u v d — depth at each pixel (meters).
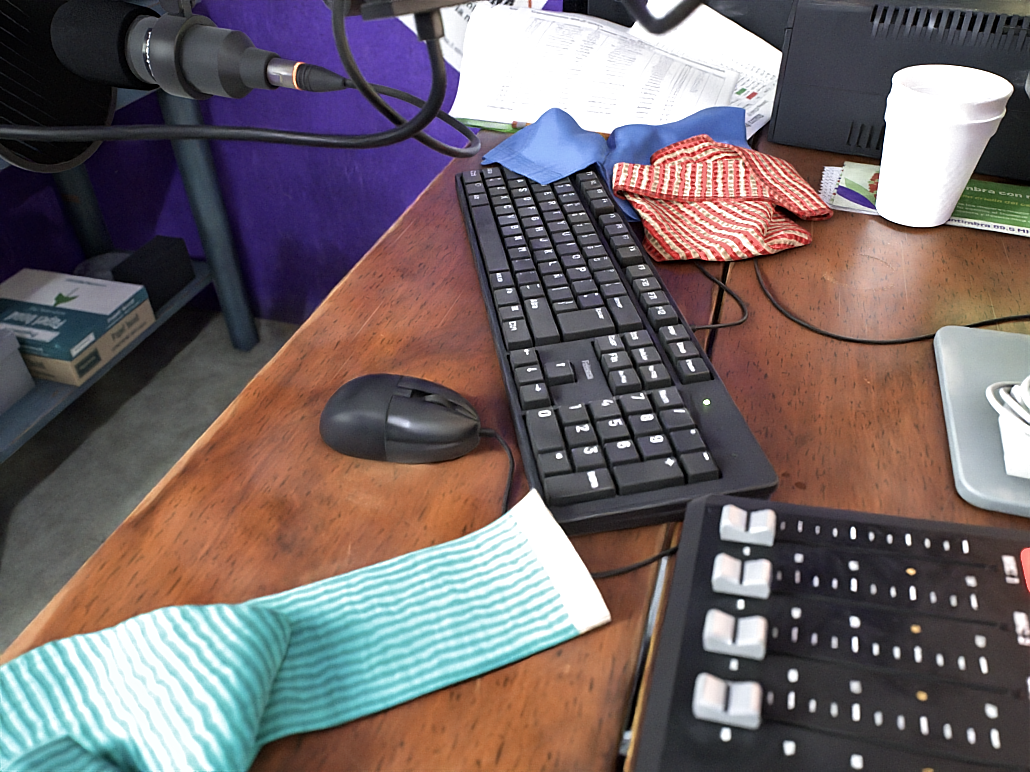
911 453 0.461
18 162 0.674
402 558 0.403
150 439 1.622
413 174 1.589
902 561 0.348
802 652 0.320
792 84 0.771
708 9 0.968
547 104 0.884
